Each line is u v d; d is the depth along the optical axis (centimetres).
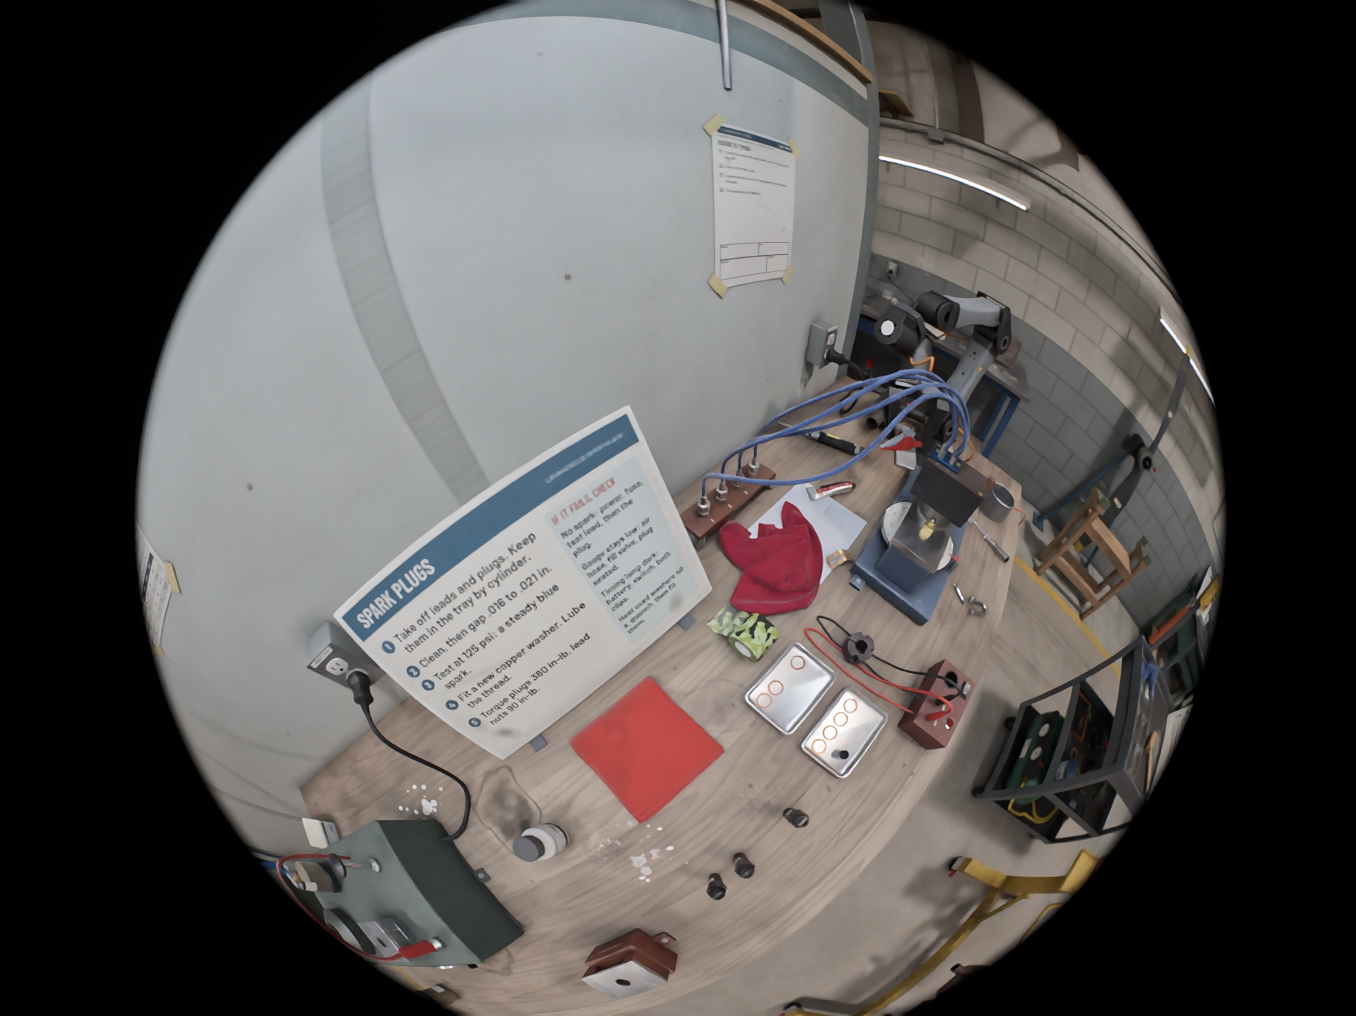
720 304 46.5
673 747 39.8
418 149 8.9
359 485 24.4
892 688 42.3
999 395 159.5
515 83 8.1
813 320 67.6
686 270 38.4
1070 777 28.3
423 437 27.9
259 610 16.1
